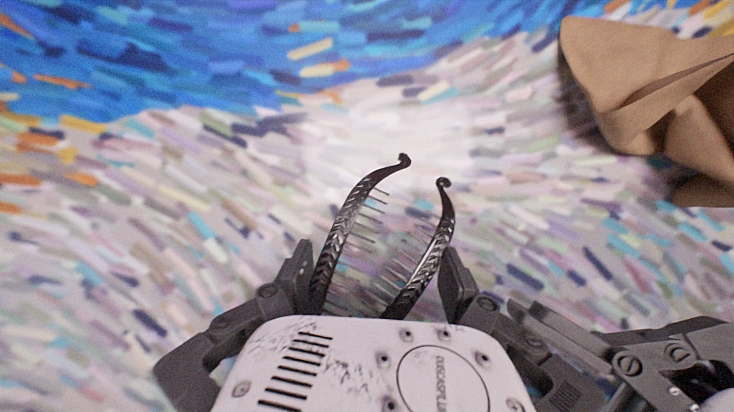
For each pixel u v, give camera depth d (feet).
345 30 0.686
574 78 0.732
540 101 0.729
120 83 0.656
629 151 0.703
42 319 0.669
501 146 0.727
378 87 0.698
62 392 0.681
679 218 0.772
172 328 0.692
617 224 0.760
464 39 0.707
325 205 0.703
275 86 0.681
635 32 0.708
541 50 0.722
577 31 0.712
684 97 0.580
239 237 0.692
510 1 0.711
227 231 0.689
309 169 0.696
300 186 0.696
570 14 0.723
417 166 0.714
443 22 0.701
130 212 0.672
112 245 0.672
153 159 0.669
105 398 0.688
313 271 0.577
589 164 0.746
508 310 0.490
